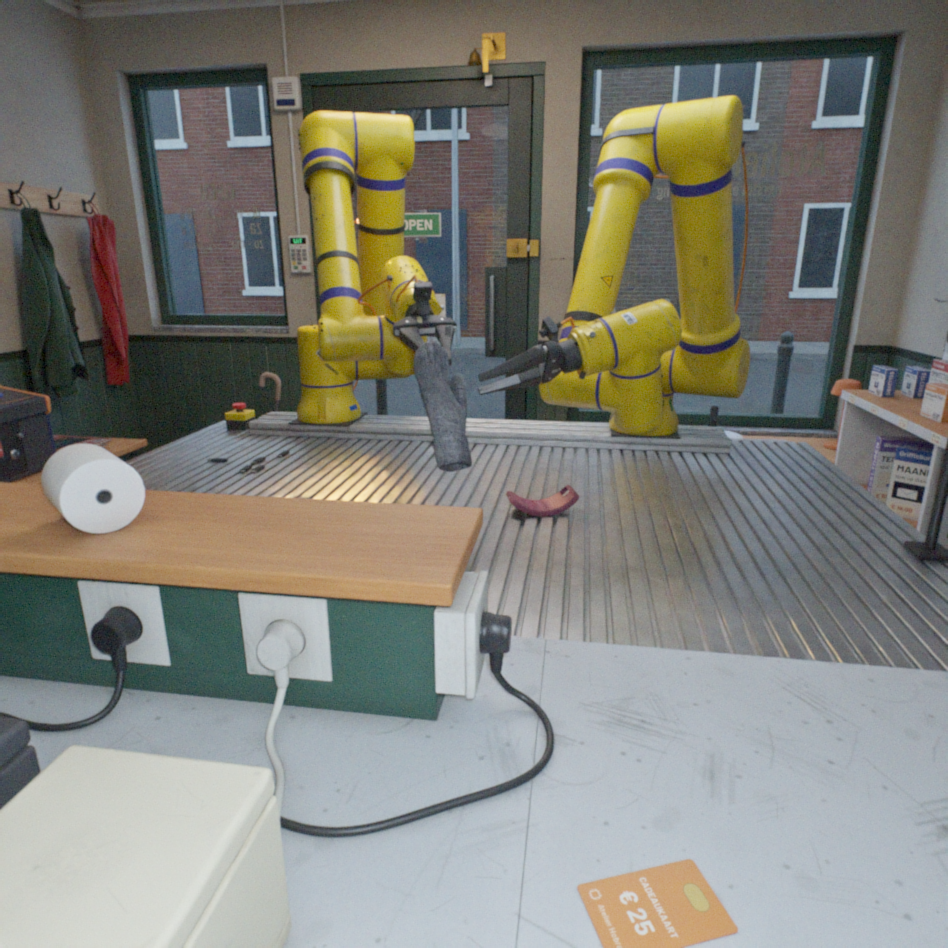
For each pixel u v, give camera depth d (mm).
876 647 910
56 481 603
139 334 3425
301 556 571
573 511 1412
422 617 560
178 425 3545
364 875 440
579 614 988
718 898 423
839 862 449
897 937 398
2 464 2143
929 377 2278
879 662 867
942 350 2473
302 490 1546
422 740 566
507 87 2823
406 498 1490
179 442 1981
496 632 577
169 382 3479
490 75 2804
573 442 1908
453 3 2761
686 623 963
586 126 2888
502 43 2772
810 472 1674
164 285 3409
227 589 583
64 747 558
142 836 320
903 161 2674
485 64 2710
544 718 583
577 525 1331
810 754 549
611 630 967
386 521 650
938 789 511
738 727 581
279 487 1567
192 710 605
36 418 2270
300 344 1979
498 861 450
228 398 3451
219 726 584
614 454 1840
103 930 274
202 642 605
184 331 3382
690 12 2640
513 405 3224
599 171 1430
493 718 593
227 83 3074
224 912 317
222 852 314
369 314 1938
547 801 501
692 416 3181
